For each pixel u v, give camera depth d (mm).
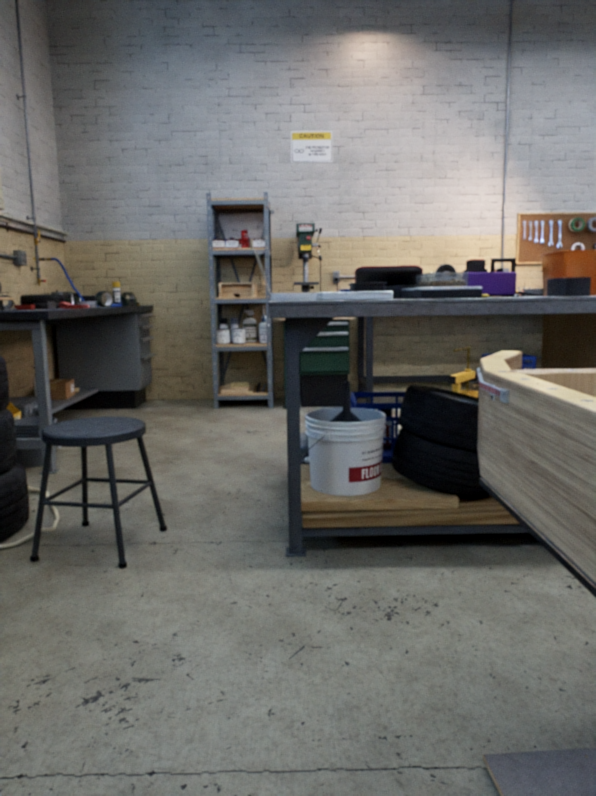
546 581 1890
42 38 4860
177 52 5011
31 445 3143
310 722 1278
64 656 1529
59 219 5156
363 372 5348
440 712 1303
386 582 1900
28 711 1326
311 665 1477
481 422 1056
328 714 1302
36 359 3075
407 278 2273
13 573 2002
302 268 5294
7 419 2340
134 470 3194
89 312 3621
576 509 689
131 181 5163
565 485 716
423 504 2141
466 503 2197
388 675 1433
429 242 5274
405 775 1133
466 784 1110
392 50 5030
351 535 2101
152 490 2304
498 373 963
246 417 4577
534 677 1417
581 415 673
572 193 5227
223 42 5004
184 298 5320
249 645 1566
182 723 1281
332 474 2178
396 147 5149
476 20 5004
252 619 1692
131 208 5197
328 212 5224
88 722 1288
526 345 5424
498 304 1886
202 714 1308
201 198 5192
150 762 1174
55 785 1122
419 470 2188
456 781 1117
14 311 3003
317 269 5297
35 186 4678
